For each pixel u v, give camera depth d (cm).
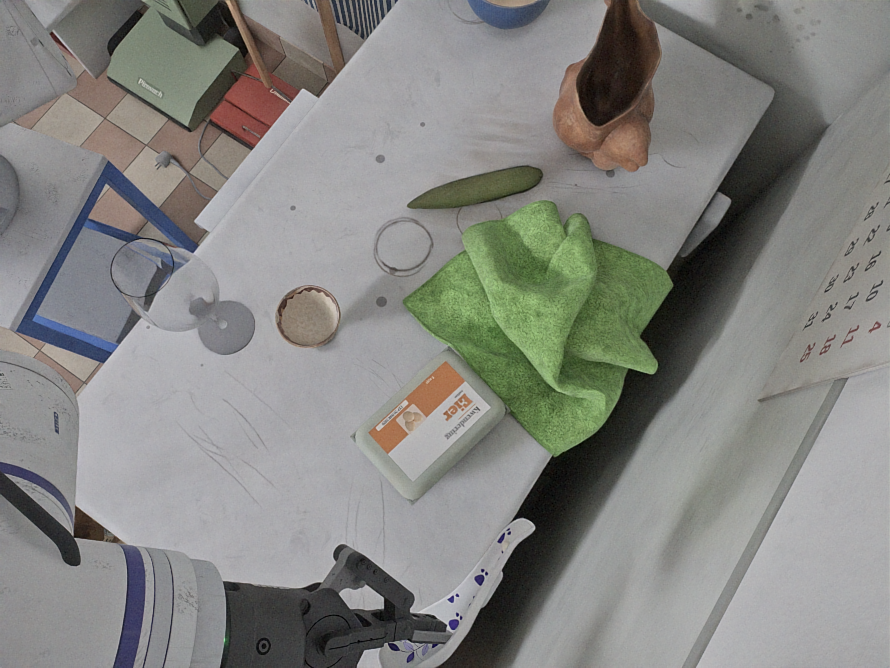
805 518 37.3
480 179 81.7
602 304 75.9
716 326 86.6
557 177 85.7
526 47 90.3
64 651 27.1
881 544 29.9
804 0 82.5
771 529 40.2
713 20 93.0
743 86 89.0
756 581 38.2
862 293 47.5
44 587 27.8
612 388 78.7
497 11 83.3
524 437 77.6
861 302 46.7
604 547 72.4
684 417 74.1
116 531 75.0
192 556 74.3
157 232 174.2
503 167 86.0
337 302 73.7
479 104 88.2
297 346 72.5
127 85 179.9
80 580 29.0
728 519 46.6
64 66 86.6
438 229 83.9
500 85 88.9
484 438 77.6
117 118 182.2
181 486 76.1
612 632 54.4
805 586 33.4
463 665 109.4
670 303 140.2
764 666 32.5
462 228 83.9
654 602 50.0
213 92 178.9
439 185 85.3
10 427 34.8
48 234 99.1
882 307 43.1
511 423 78.0
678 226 84.1
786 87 95.5
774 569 37.1
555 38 90.7
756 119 88.2
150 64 177.7
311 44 172.8
